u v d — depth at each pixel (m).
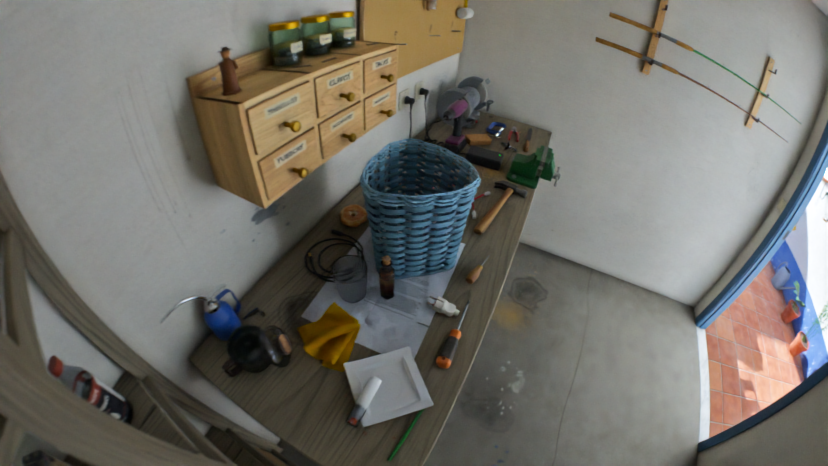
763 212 1.203
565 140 1.669
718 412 1.199
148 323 0.481
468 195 0.690
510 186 1.166
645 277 1.931
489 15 1.411
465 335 0.737
